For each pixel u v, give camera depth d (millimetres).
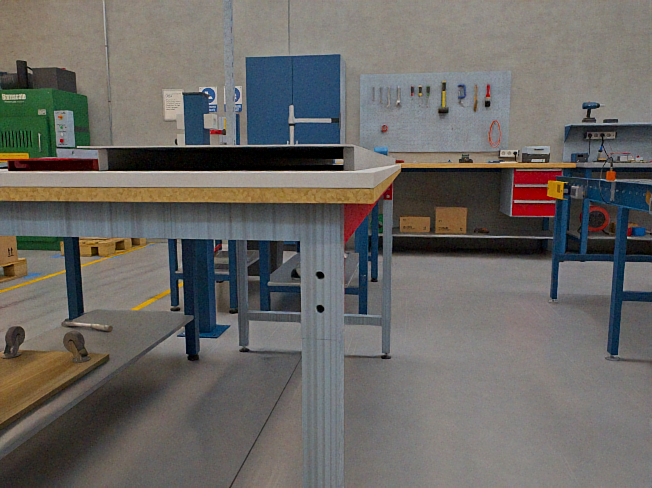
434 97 5625
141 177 546
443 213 5351
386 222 2456
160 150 709
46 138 5549
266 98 5428
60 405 1573
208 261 2874
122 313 2535
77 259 2575
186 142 2787
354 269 3565
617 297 2467
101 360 1895
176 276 3353
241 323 2629
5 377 1733
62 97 5676
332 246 548
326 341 563
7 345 1930
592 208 5212
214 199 538
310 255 553
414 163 5124
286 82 5377
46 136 5546
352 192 517
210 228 564
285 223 552
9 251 4277
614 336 2494
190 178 539
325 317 560
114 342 2125
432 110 5646
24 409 1514
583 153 5259
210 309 2917
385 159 1347
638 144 5393
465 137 5637
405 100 5671
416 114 5675
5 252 4235
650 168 5360
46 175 561
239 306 2617
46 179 561
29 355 1932
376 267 4172
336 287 554
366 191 515
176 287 3368
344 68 5617
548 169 4879
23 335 1971
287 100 5401
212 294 2943
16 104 5586
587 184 2961
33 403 1551
